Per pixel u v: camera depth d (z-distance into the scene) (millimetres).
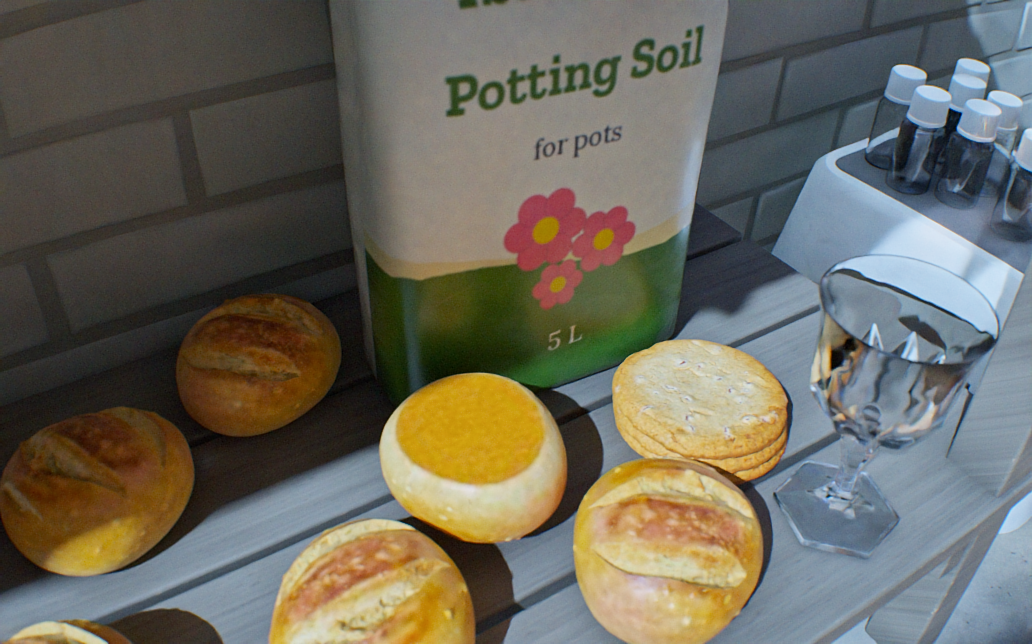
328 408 600
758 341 665
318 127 625
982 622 701
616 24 474
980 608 712
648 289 604
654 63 498
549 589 500
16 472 479
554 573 500
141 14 522
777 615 481
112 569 483
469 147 470
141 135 561
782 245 895
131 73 537
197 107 573
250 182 619
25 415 588
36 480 470
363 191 514
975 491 551
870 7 882
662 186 555
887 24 912
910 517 535
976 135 742
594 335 604
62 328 603
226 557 504
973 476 558
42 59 503
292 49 585
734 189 916
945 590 607
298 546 511
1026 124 1200
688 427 547
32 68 502
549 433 497
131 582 488
